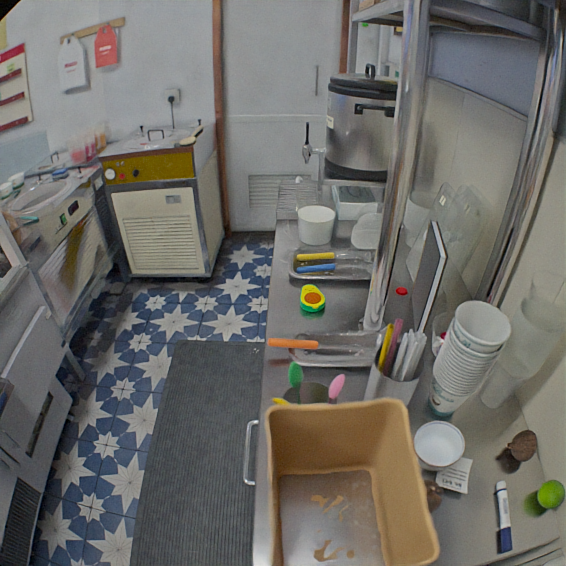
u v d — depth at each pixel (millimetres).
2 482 698
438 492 459
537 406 576
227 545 992
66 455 1169
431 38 1012
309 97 1915
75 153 1584
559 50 379
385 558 414
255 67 1779
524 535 413
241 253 2318
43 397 1037
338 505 489
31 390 968
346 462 514
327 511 481
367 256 980
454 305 855
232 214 2417
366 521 467
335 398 540
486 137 764
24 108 1645
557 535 397
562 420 491
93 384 1474
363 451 493
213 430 1359
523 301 500
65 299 1370
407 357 518
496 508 463
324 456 491
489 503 472
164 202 1691
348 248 992
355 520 469
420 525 307
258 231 2533
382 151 996
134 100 1780
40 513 931
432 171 1164
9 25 1196
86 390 1442
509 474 510
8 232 912
